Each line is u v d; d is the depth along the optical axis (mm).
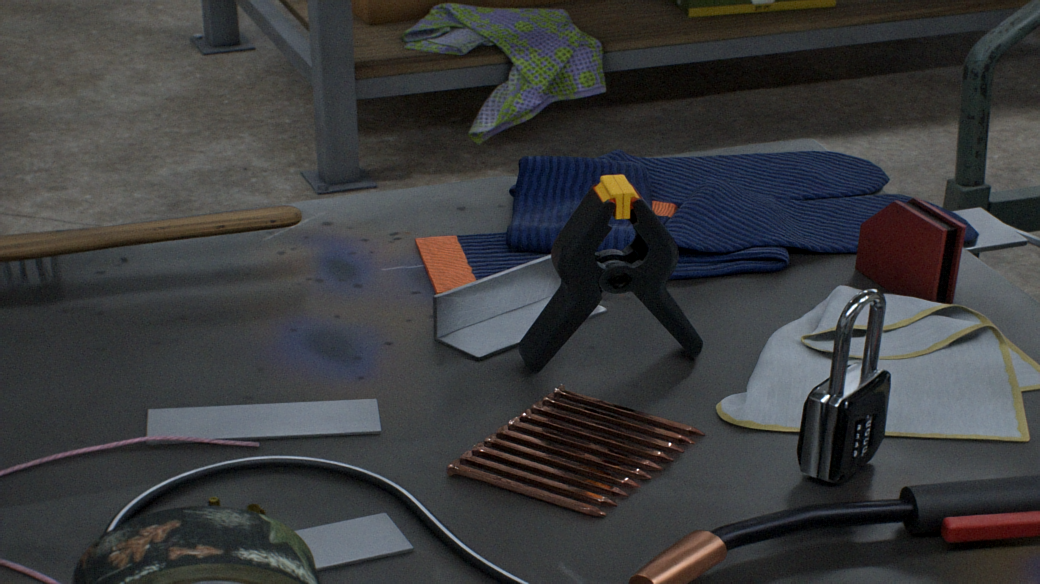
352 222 1419
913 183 3352
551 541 1086
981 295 1344
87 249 1322
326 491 1123
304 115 3546
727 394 1225
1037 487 1093
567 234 1192
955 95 3690
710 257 1365
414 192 1464
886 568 1071
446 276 1341
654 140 3483
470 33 3311
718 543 1047
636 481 1139
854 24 3455
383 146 3437
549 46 3268
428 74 3232
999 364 1259
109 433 1171
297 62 3308
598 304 1213
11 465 1139
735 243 1369
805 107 3626
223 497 1116
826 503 1087
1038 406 1220
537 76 3254
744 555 1079
